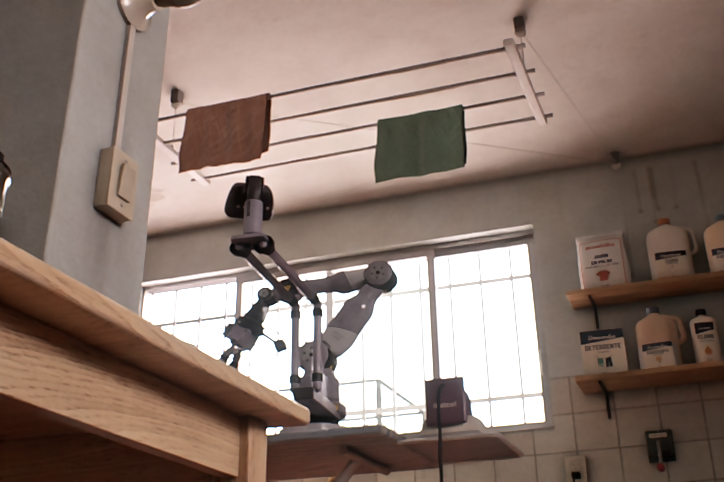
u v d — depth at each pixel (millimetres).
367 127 3189
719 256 3513
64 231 1438
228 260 4385
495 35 3174
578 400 3581
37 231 1413
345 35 3161
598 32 3166
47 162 1469
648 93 3509
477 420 1767
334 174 4047
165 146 3273
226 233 4455
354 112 3600
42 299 702
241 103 3027
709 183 3790
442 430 1768
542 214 3970
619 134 3779
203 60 3276
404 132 3119
